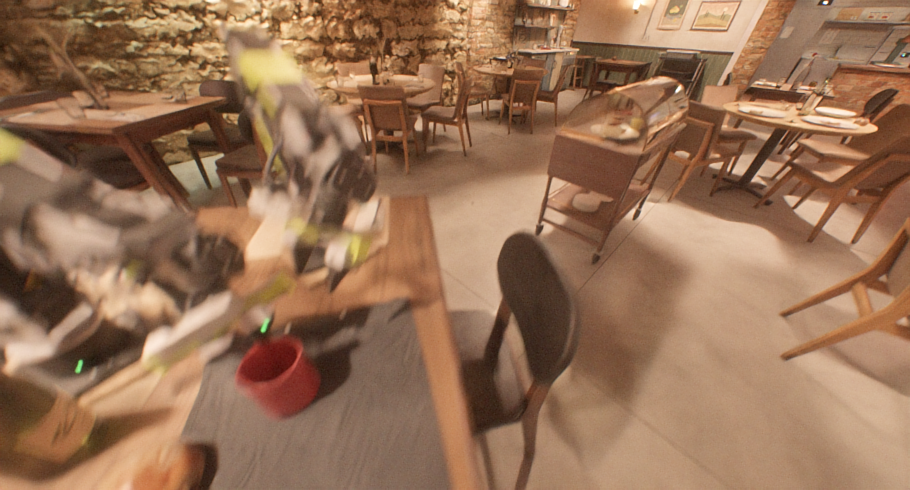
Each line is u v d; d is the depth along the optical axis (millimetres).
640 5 6047
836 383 1324
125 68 2499
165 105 1846
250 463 385
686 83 6049
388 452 399
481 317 1006
